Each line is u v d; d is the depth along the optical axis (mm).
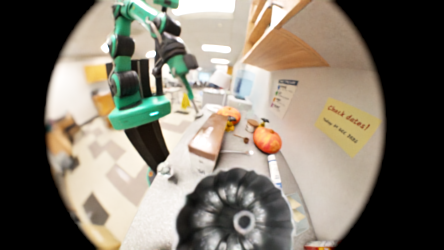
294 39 103
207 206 148
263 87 728
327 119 131
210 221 113
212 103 1490
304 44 94
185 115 2441
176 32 105
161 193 151
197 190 141
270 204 125
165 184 178
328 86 115
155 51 257
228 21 870
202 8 562
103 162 524
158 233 61
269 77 604
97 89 1048
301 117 270
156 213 101
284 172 252
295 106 314
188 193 116
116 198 315
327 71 103
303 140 241
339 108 82
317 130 175
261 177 167
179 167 242
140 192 541
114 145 877
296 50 144
